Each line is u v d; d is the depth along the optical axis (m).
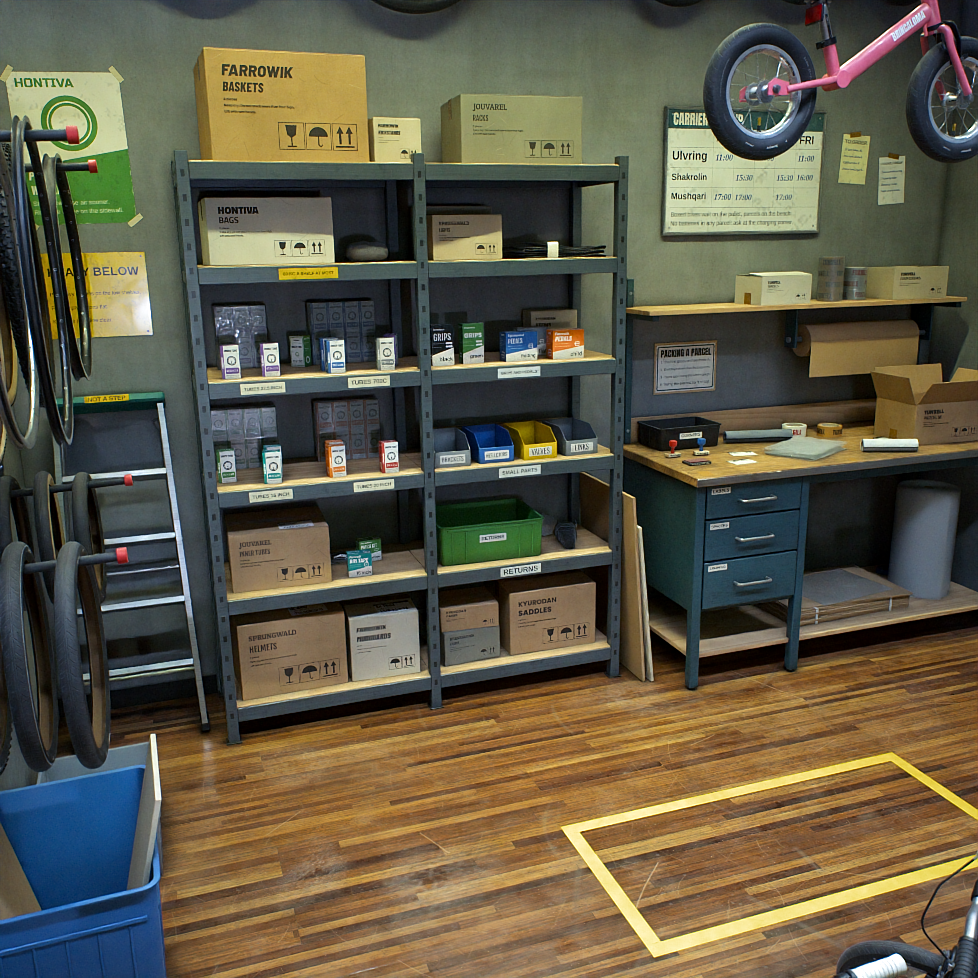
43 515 2.536
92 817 2.361
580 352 3.684
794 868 2.760
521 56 3.739
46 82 3.237
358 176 3.198
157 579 3.744
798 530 3.854
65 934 1.891
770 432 4.207
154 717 3.724
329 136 3.171
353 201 3.657
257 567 3.458
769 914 2.572
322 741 3.519
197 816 3.067
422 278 3.348
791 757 3.352
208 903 2.657
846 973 1.615
